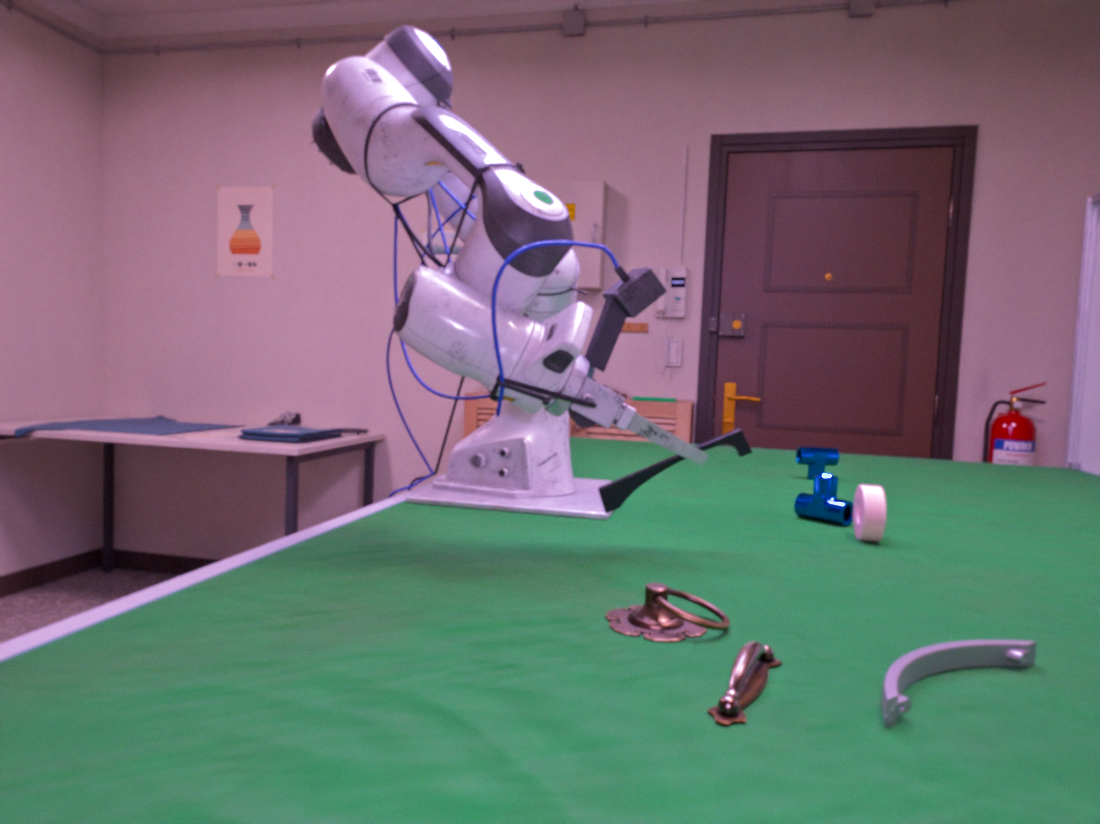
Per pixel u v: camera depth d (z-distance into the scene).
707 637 0.564
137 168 3.634
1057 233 2.768
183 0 3.359
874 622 0.616
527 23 3.172
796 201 2.964
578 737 0.404
